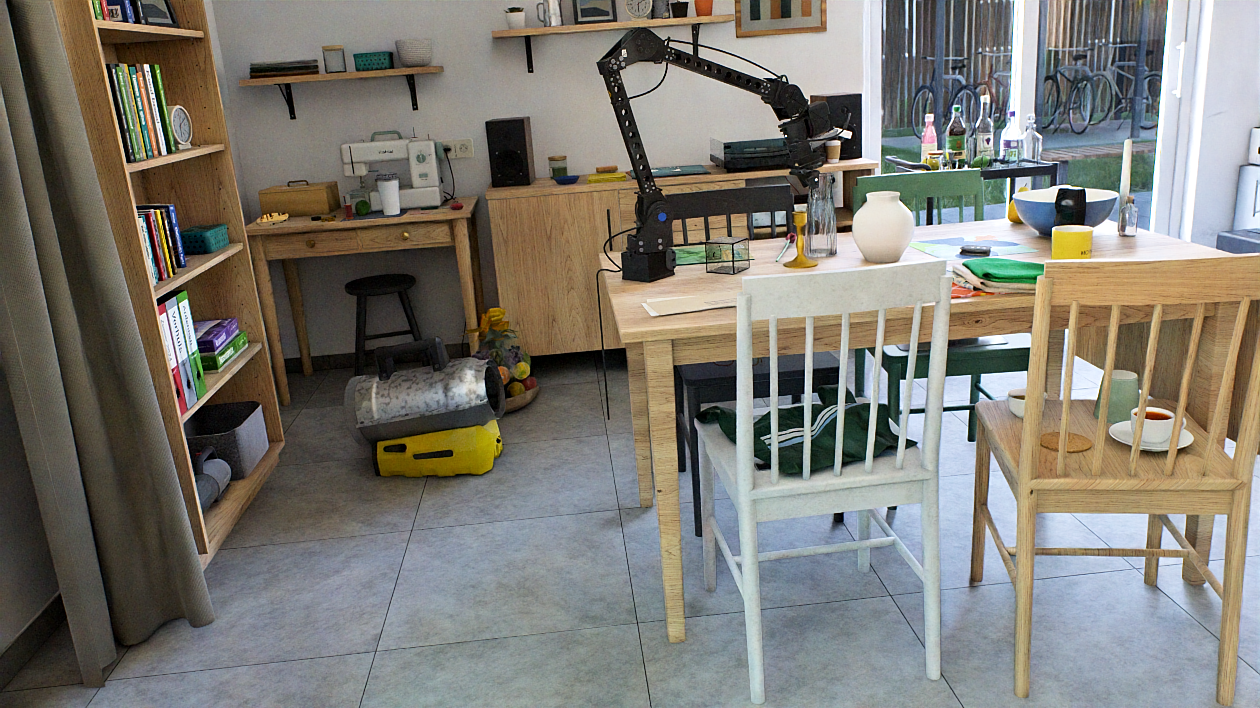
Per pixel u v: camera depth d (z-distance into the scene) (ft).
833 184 14.314
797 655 6.833
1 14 6.185
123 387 7.140
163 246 8.538
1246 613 6.941
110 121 7.480
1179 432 5.684
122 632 7.384
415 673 6.944
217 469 9.499
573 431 11.347
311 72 13.070
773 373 5.750
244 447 10.001
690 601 7.612
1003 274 6.433
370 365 14.559
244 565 8.709
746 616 6.241
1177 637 6.725
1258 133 14.496
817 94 13.633
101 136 7.505
